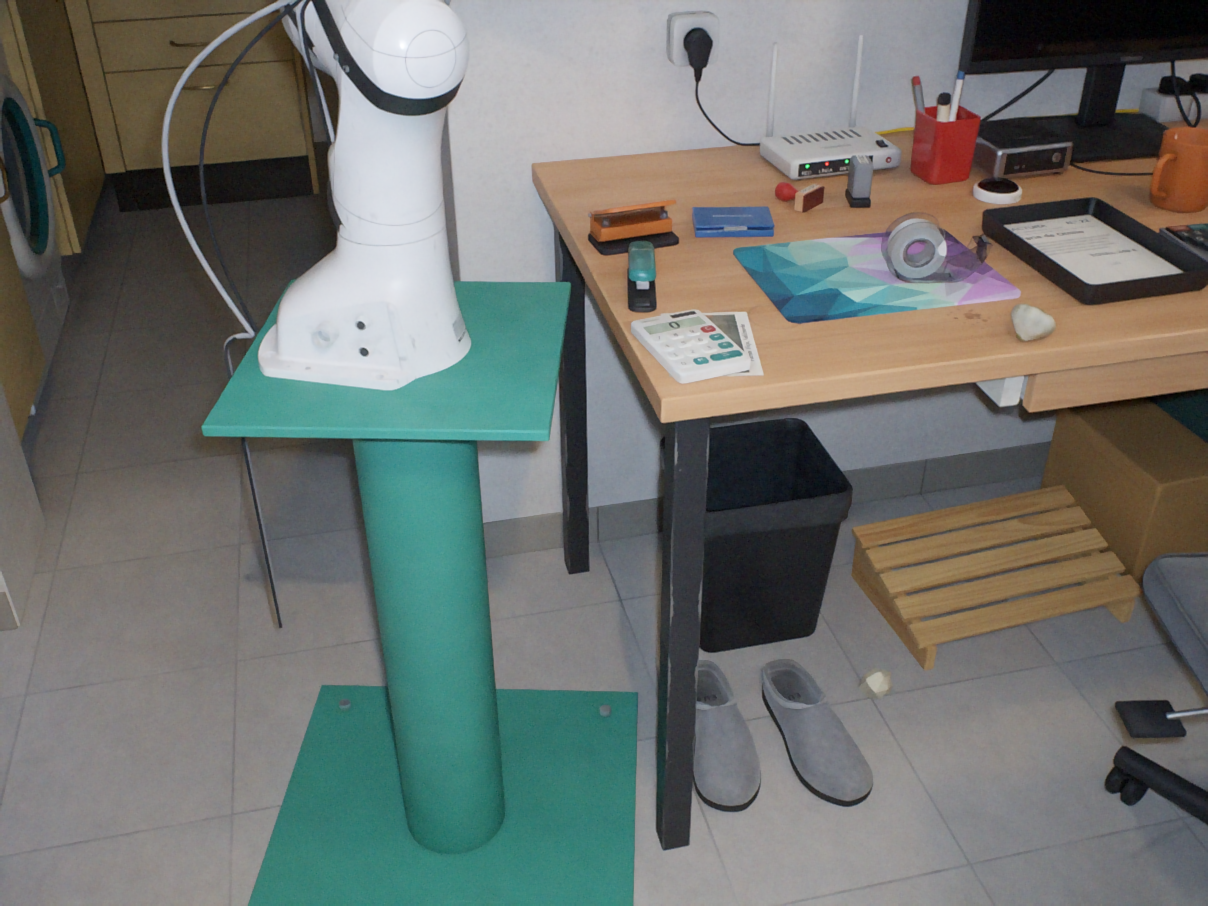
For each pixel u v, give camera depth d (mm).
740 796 1705
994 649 2008
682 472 1324
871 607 2101
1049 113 2010
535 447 2126
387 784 1755
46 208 2818
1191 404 2197
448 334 1253
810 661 1987
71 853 1672
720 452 2036
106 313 3097
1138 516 2096
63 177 2984
